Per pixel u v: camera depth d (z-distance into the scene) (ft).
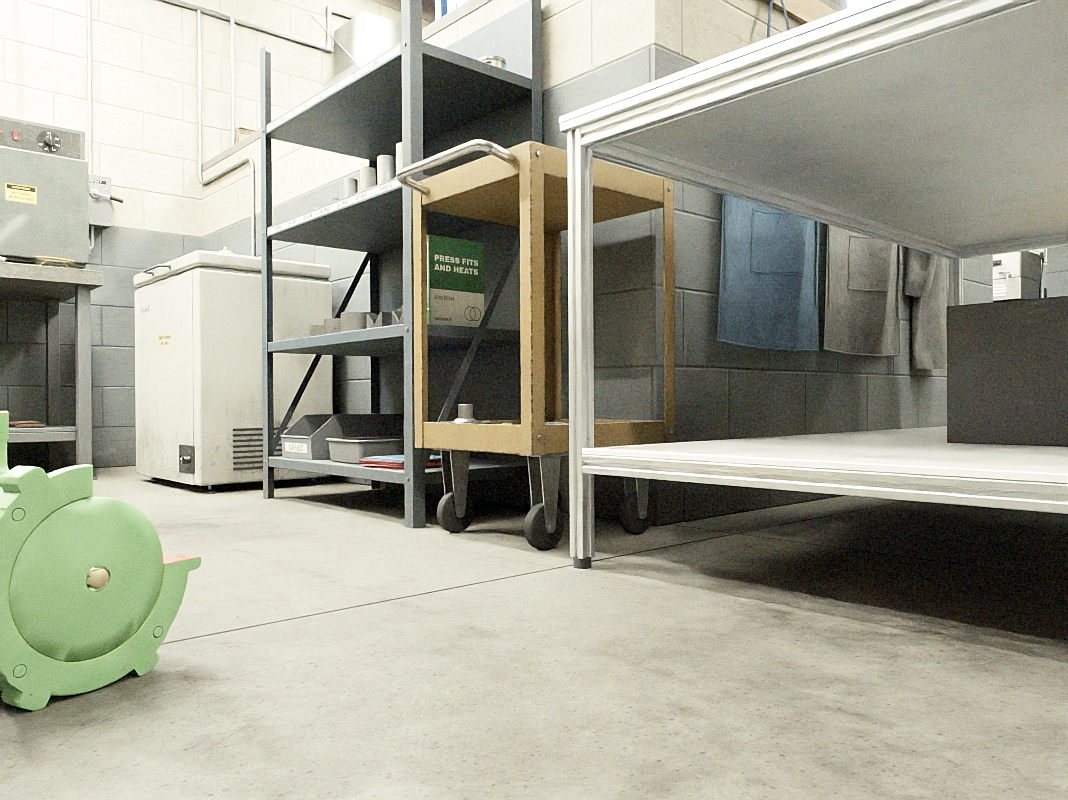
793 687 2.954
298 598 4.346
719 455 4.300
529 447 5.449
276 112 15.413
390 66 7.076
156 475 10.456
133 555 3.075
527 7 7.821
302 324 10.147
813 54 3.897
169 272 9.993
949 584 4.585
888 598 4.270
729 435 7.451
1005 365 5.153
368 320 7.864
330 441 8.057
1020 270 15.309
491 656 3.335
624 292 7.021
